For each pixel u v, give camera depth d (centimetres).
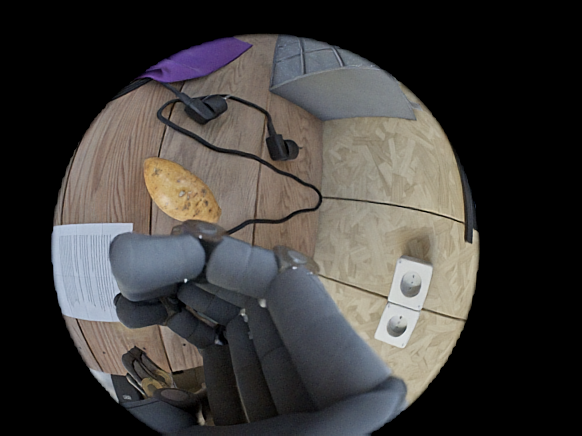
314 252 41.0
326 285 39.8
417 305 20.8
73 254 12.7
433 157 18.5
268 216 31.4
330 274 39.0
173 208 17.9
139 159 17.2
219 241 5.0
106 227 16.2
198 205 19.3
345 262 36.2
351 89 19.3
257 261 5.2
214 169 24.1
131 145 15.8
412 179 23.8
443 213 19.4
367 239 32.4
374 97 18.7
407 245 26.2
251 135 26.2
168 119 18.5
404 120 21.0
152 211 20.1
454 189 16.0
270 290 5.0
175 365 24.8
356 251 34.3
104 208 15.6
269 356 5.0
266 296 5.2
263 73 23.7
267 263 5.2
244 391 5.5
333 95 23.3
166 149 19.2
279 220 32.3
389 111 21.0
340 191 36.0
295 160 32.8
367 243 32.5
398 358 25.1
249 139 26.2
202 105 17.4
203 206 19.8
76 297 13.0
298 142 32.4
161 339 24.8
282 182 31.8
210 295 8.0
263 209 30.5
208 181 23.9
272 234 32.6
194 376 130.1
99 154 12.8
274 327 5.7
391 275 28.7
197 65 15.6
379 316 30.1
